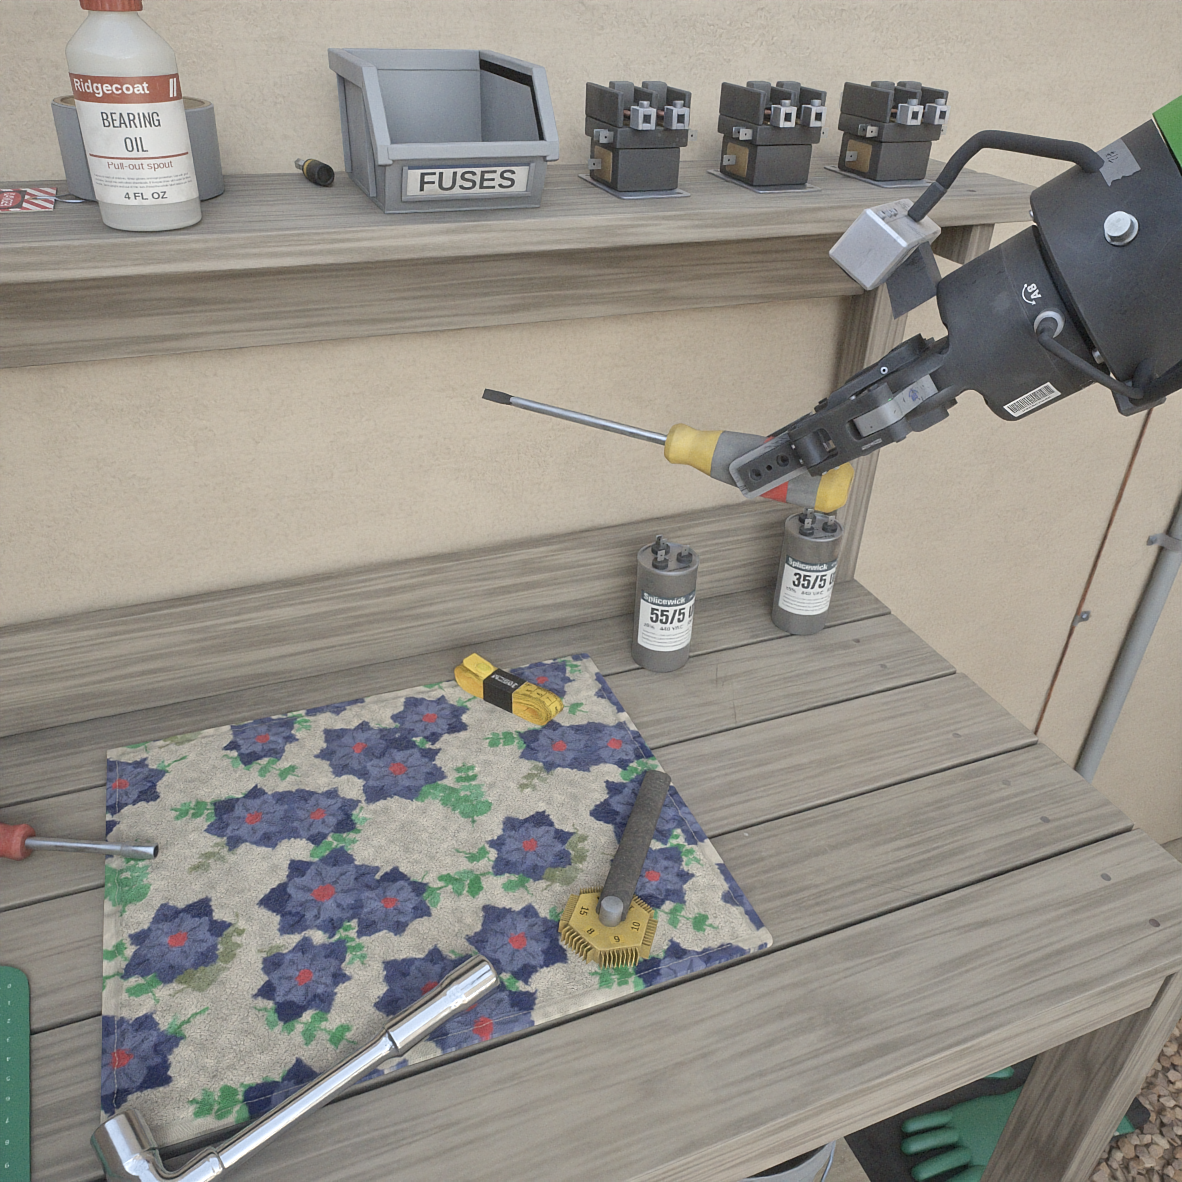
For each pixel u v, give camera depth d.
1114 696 1.395
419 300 0.724
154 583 0.797
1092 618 1.316
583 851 0.696
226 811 0.715
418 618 0.866
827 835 0.723
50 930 0.629
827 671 0.891
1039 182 0.924
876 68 0.806
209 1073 0.549
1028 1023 0.605
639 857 0.666
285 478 0.794
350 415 0.787
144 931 0.626
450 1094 0.549
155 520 0.771
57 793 0.731
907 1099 0.630
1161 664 1.441
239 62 0.639
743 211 0.626
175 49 0.623
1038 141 0.420
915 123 0.681
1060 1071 0.810
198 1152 0.517
